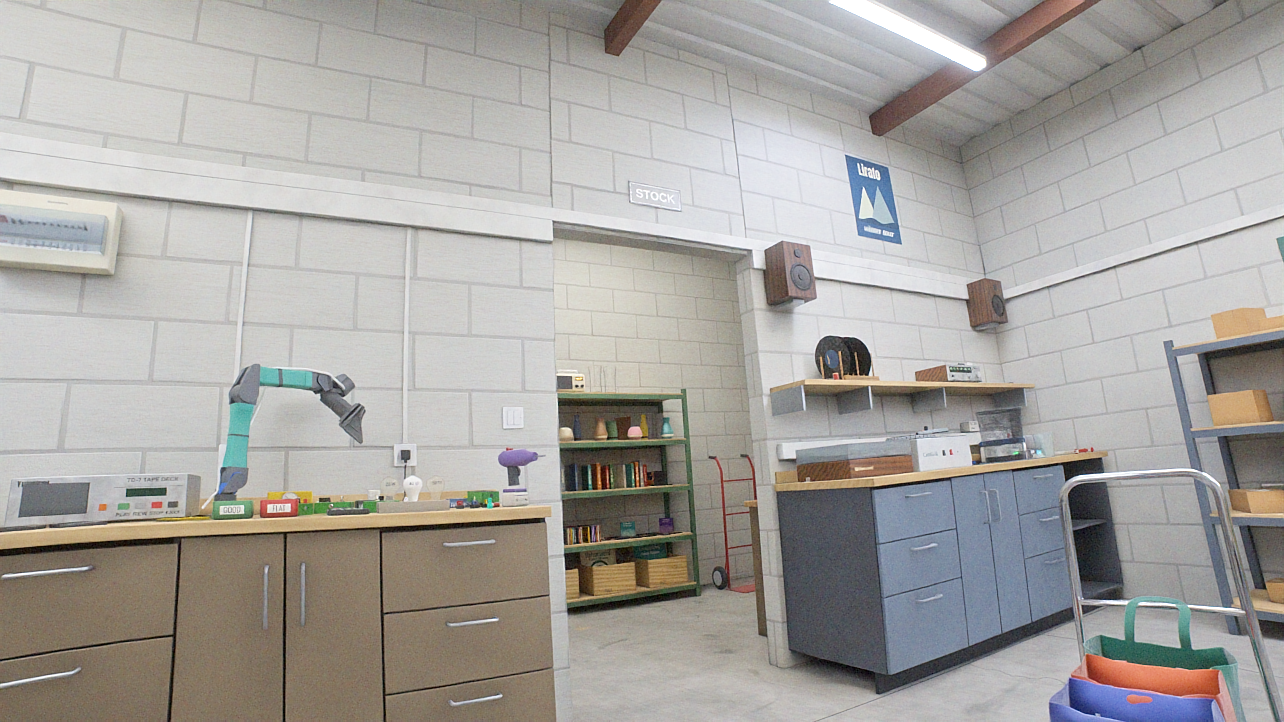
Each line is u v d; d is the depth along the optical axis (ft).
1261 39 10.122
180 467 6.529
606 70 10.549
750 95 12.101
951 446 10.320
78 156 6.569
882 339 12.372
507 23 9.817
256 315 7.233
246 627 4.949
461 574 5.896
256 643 4.957
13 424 5.916
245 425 6.054
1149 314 11.462
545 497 8.482
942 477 9.193
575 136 9.955
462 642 5.754
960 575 9.030
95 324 6.412
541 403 8.746
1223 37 10.560
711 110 11.504
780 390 10.461
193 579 4.846
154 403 6.534
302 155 7.878
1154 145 11.460
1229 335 9.730
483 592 5.954
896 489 8.726
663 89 11.067
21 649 4.273
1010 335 14.094
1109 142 12.201
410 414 7.873
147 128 7.045
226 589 4.942
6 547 4.314
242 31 7.804
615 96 10.517
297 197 7.647
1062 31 11.152
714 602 15.693
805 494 9.691
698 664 10.348
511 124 9.454
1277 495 8.799
